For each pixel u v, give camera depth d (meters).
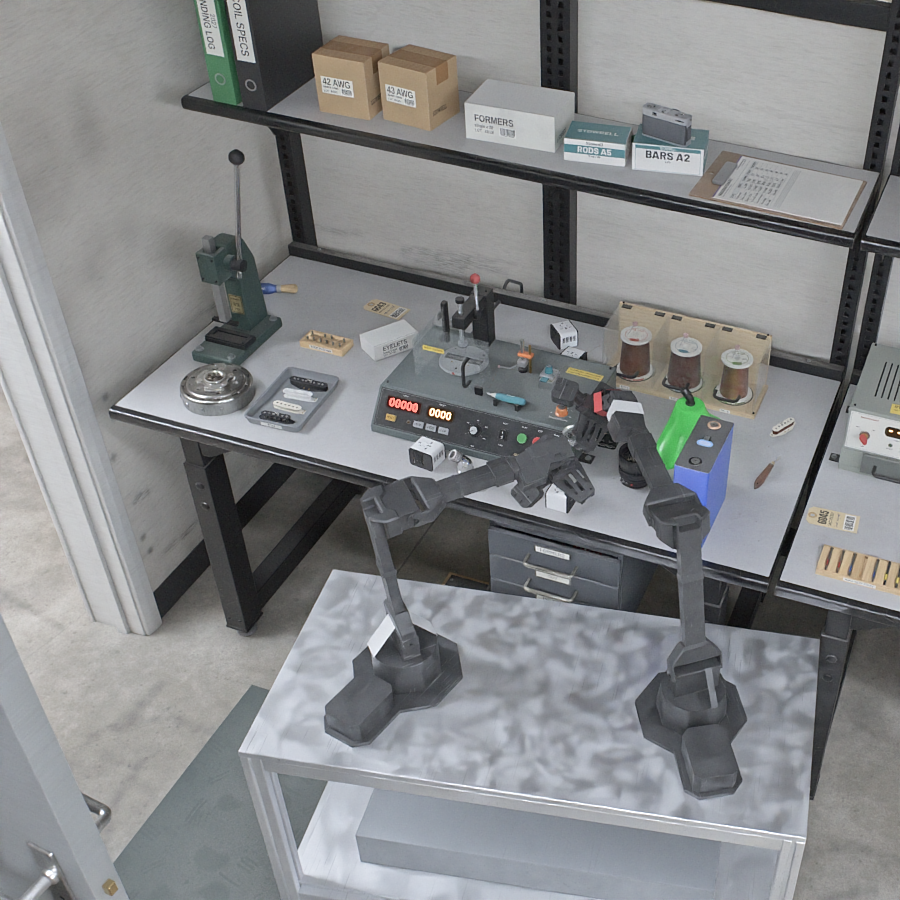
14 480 3.587
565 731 2.264
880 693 3.187
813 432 2.766
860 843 2.832
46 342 2.563
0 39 2.259
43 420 2.706
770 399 2.853
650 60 2.739
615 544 2.442
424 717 2.266
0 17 2.247
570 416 2.595
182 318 2.991
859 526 2.528
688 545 2.113
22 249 2.422
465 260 3.244
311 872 2.512
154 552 3.116
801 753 2.263
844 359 2.915
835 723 3.100
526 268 3.201
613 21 2.708
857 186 2.522
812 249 2.913
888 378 2.643
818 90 2.666
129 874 2.640
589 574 2.555
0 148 2.303
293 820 2.770
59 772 1.410
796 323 3.057
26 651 3.098
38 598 3.238
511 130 2.544
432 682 2.320
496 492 2.531
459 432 2.601
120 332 2.782
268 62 2.575
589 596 2.599
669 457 2.643
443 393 2.627
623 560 2.525
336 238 3.330
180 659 3.112
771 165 2.570
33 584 3.276
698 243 2.997
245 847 2.709
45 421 2.706
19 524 3.448
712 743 2.200
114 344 2.773
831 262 2.920
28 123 2.372
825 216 2.410
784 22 2.596
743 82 2.706
